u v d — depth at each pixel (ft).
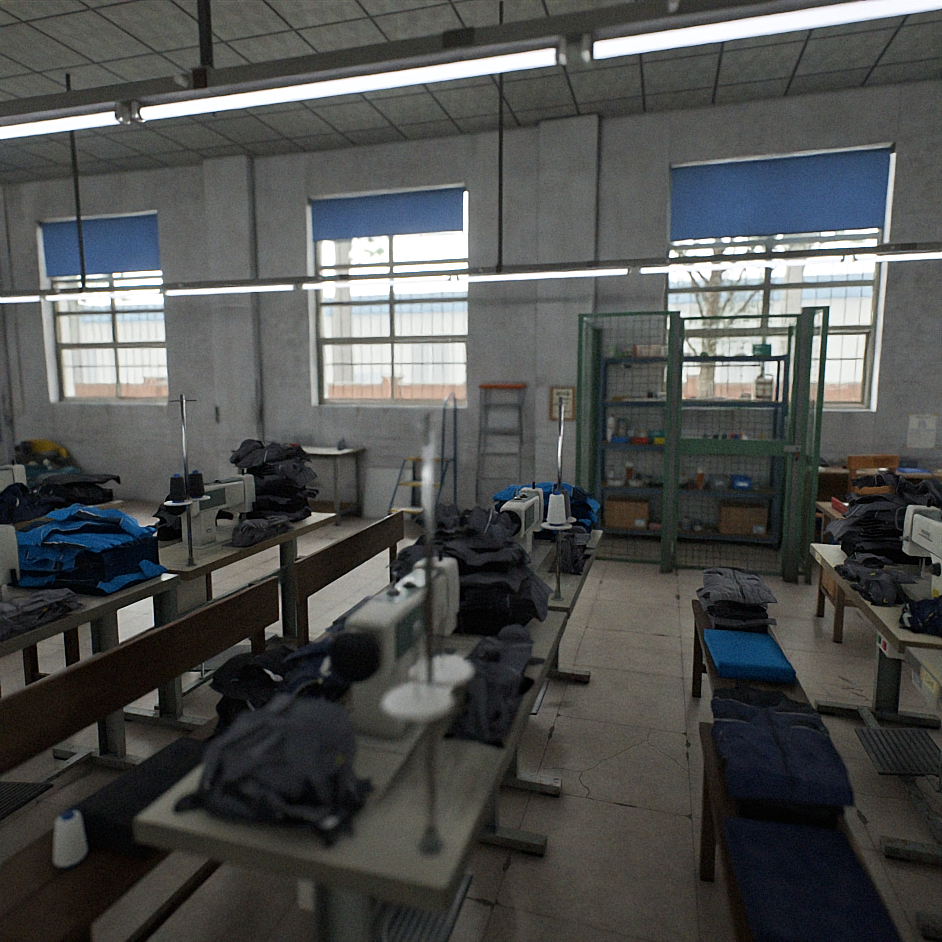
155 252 25.849
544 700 10.024
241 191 23.839
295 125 21.067
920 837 7.030
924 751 8.005
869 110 18.430
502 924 5.870
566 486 9.933
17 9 14.740
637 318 20.827
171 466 26.637
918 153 18.224
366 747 4.275
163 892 6.248
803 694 7.110
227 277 24.424
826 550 9.451
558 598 7.233
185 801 3.718
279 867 3.337
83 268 18.273
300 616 8.339
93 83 18.258
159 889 6.285
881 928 3.886
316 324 24.595
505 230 21.686
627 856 6.715
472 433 22.836
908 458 19.152
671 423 16.420
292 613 12.207
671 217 20.355
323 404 24.901
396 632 4.309
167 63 17.100
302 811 3.380
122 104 6.088
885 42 16.078
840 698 10.126
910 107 18.155
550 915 5.970
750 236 19.778
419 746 4.288
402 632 4.403
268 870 3.359
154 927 5.292
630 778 8.041
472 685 4.419
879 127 18.409
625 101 19.278
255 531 9.921
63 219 27.033
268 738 3.550
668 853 6.760
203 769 3.865
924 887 6.335
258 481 11.420
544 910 6.026
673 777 8.065
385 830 3.482
